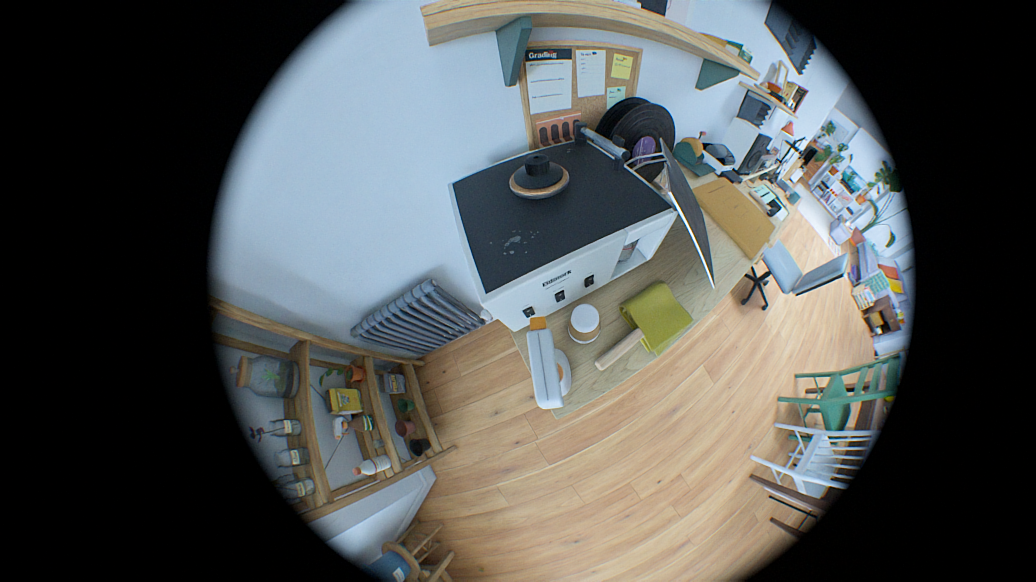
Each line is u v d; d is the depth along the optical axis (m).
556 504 0.750
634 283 0.451
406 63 0.169
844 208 1.750
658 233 0.375
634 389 1.100
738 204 0.559
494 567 0.438
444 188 0.471
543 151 0.406
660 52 0.322
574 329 0.320
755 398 0.936
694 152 0.623
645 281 0.452
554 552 0.541
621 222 0.295
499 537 0.594
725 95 0.525
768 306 1.268
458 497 0.735
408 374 1.002
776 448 0.685
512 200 0.326
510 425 1.018
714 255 0.482
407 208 0.445
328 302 0.447
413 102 0.245
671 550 0.458
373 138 0.249
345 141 0.208
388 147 0.288
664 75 0.403
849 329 0.957
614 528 0.630
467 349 1.245
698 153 0.618
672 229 0.524
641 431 0.967
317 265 0.339
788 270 0.920
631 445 0.929
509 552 0.528
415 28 0.120
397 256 0.542
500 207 0.319
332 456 0.323
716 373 1.083
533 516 0.701
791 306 1.237
